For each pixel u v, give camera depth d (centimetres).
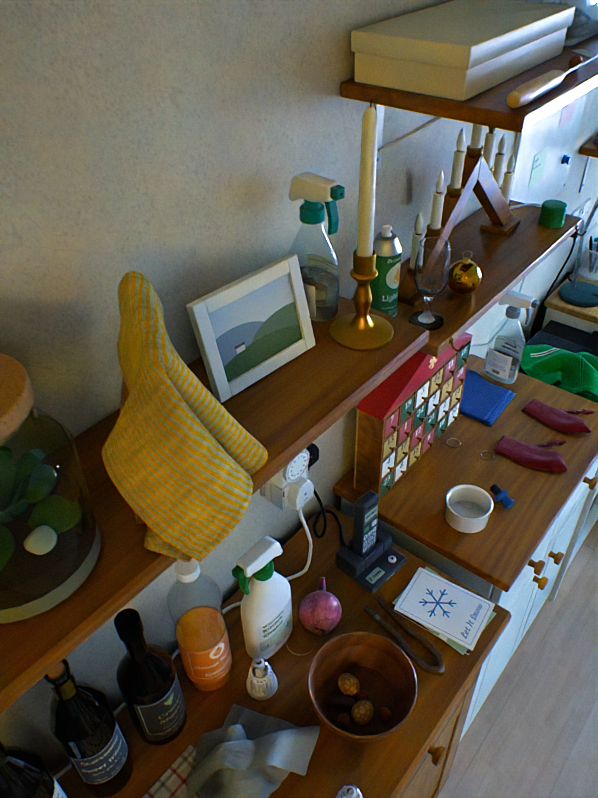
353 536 119.6
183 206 76.8
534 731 177.7
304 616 110.7
